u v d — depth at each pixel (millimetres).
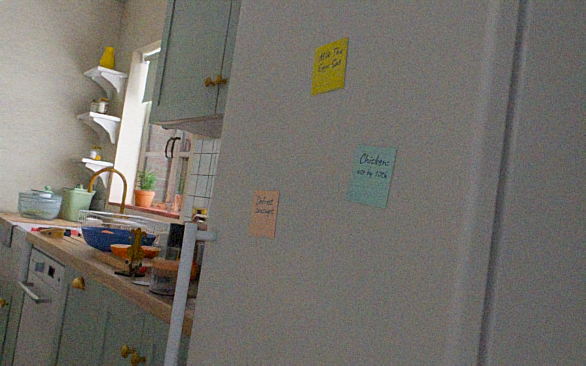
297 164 869
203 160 2635
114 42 4021
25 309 2510
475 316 615
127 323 1529
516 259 657
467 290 605
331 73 832
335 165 796
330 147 811
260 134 970
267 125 956
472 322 612
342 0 840
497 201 652
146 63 3758
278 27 975
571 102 717
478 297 617
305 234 827
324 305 769
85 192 3676
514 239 653
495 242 646
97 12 3944
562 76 702
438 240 631
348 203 761
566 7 702
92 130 3951
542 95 677
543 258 690
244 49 1062
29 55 3698
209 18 2062
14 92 3653
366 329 700
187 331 1193
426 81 681
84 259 1875
